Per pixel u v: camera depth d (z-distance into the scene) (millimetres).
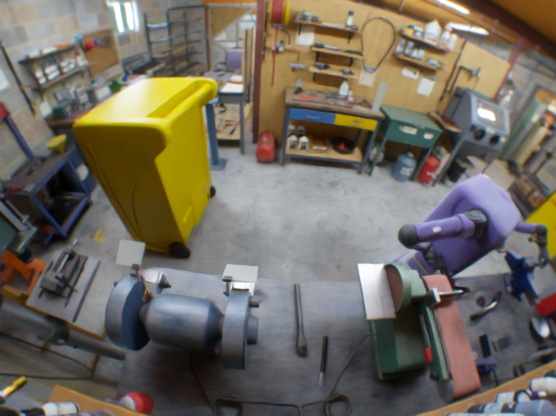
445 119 2449
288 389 607
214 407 533
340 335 746
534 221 2437
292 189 2611
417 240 791
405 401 571
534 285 756
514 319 760
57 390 290
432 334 516
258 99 2727
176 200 1521
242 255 1961
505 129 2156
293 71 2436
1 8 869
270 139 2843
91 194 2269
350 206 2508
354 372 652
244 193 2497
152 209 1453
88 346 736
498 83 2147
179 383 577
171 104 1187
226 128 3072
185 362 629
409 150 3103
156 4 3217
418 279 620
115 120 934
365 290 638
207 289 828
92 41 1999
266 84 2568
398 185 2891
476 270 1998
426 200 2740
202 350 512
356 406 569
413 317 640
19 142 1444
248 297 554
